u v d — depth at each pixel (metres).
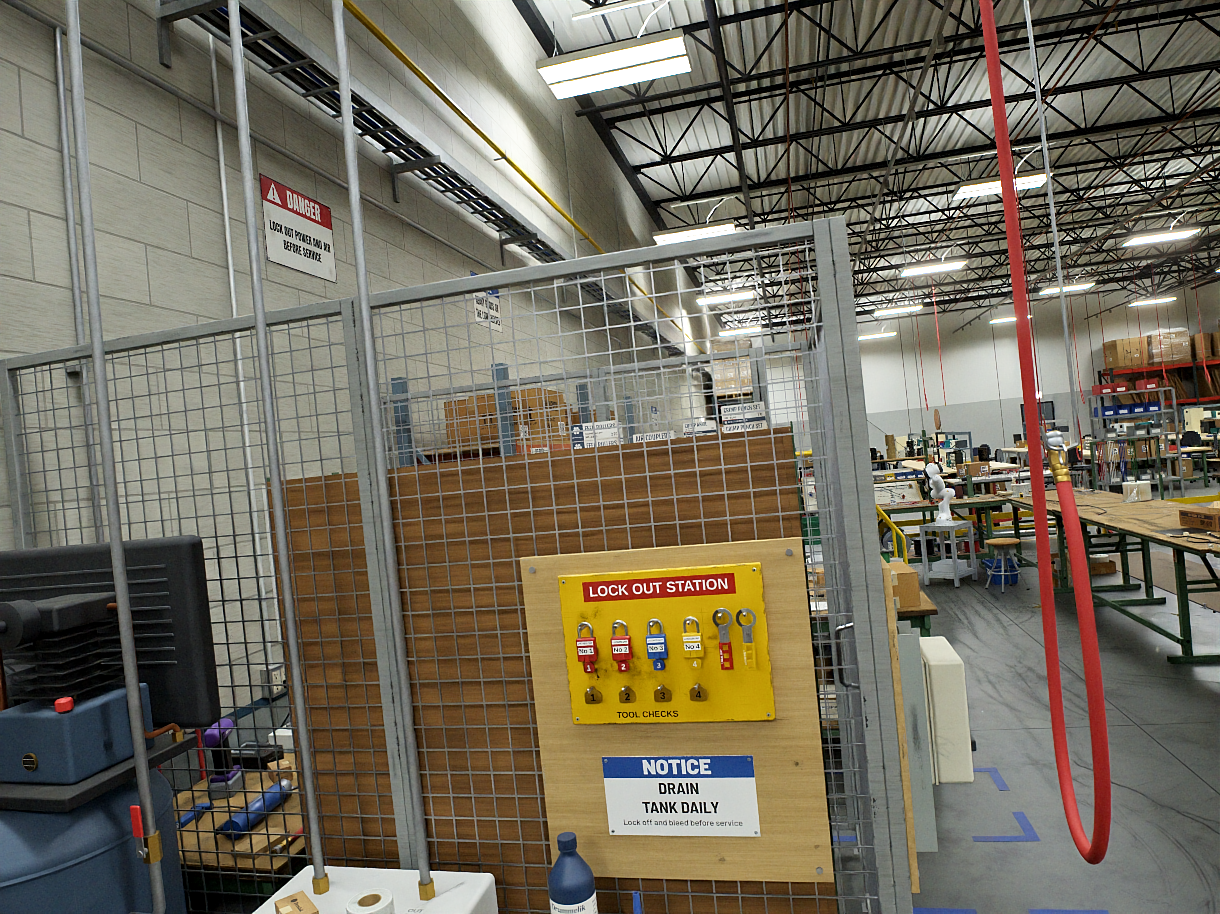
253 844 1.897
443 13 5.094
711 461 1.525
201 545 1.668
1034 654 5.672
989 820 3.383
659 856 1.512
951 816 3.459
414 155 4.103
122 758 1.481
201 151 2.748
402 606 1.689
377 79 4.107
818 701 1.487
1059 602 7.132
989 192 10.561
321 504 1.701
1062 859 3.012
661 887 1.568
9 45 2.040
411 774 1.486
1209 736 3.942
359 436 1.662
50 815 1.390
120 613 1.421
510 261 5.932
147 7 2.545
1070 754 3.942
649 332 11.097
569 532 1.596
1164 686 4.722
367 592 1.679
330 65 3.147
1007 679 5.198
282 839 1.937
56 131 2.167
